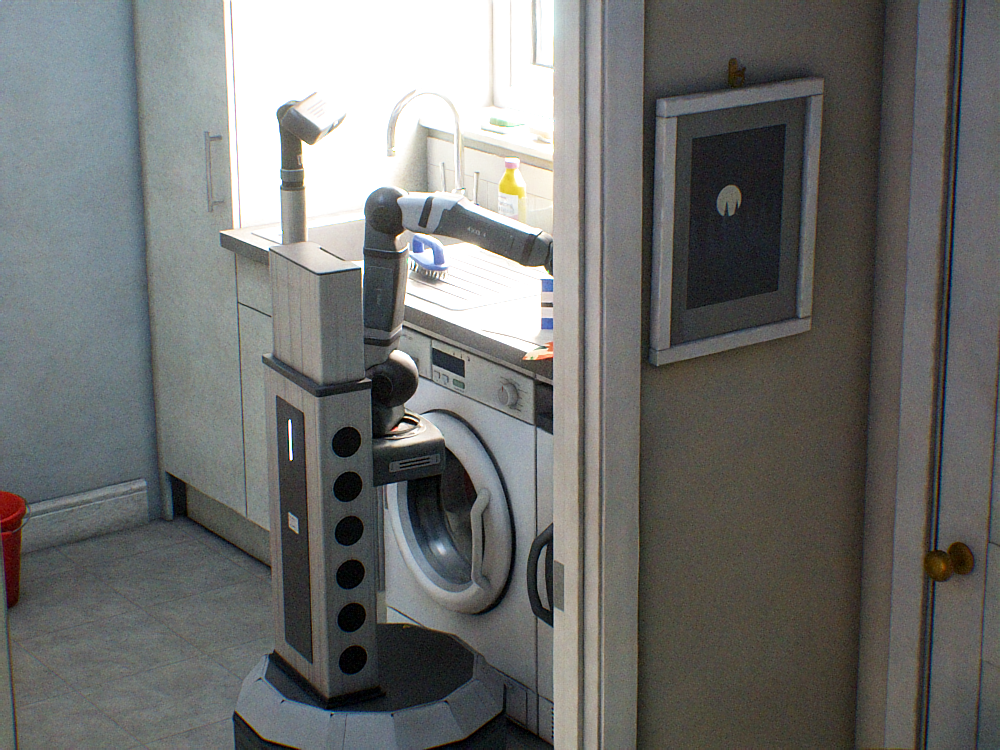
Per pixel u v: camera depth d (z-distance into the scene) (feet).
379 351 14.441
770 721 10.878
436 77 18.808
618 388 9.753
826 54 10.062
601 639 10.084
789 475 10.555
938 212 10.094
